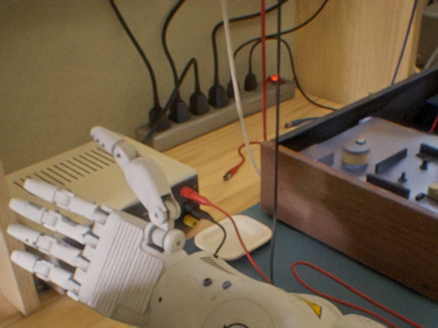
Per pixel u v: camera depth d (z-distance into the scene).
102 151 0.831
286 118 1.094
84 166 0.799
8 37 0.843
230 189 0.905
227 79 1.142
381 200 0.676
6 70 0.860
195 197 0.759
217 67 1.029
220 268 0.434
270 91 1.113
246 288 0.383
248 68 1.166
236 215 0.819
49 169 0.795
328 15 1.072
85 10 0.901
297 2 1.109
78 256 0.519
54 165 0.803
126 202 0.726
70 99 0.944
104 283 0.483
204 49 1.077
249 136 1.042
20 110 0.898
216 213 0.855
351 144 0.776
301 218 0.784
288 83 1.139
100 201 0.729
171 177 0.769
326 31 1.090
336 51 1.092
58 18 0.879
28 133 0.921
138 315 0.466
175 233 0.460
